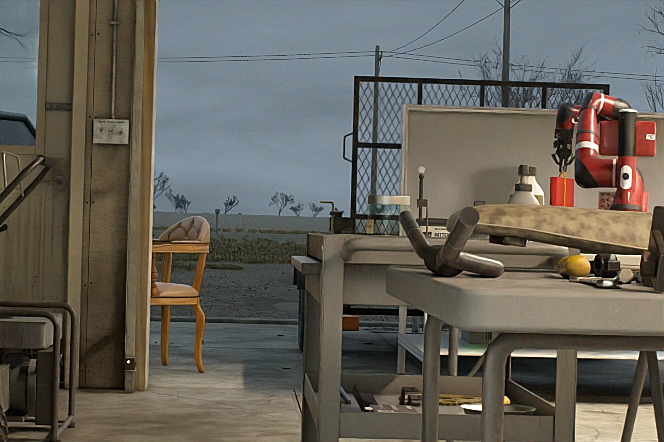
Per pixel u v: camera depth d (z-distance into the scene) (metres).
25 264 7.768
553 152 8.755
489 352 1.792
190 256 31.531
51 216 7.775
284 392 7.724
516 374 9.023
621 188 7.528
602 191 8.767
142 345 7.593
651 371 2.063
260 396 7.516
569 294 1.664
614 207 7.539
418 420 2.721
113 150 7.626
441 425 2.723
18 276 7.766
